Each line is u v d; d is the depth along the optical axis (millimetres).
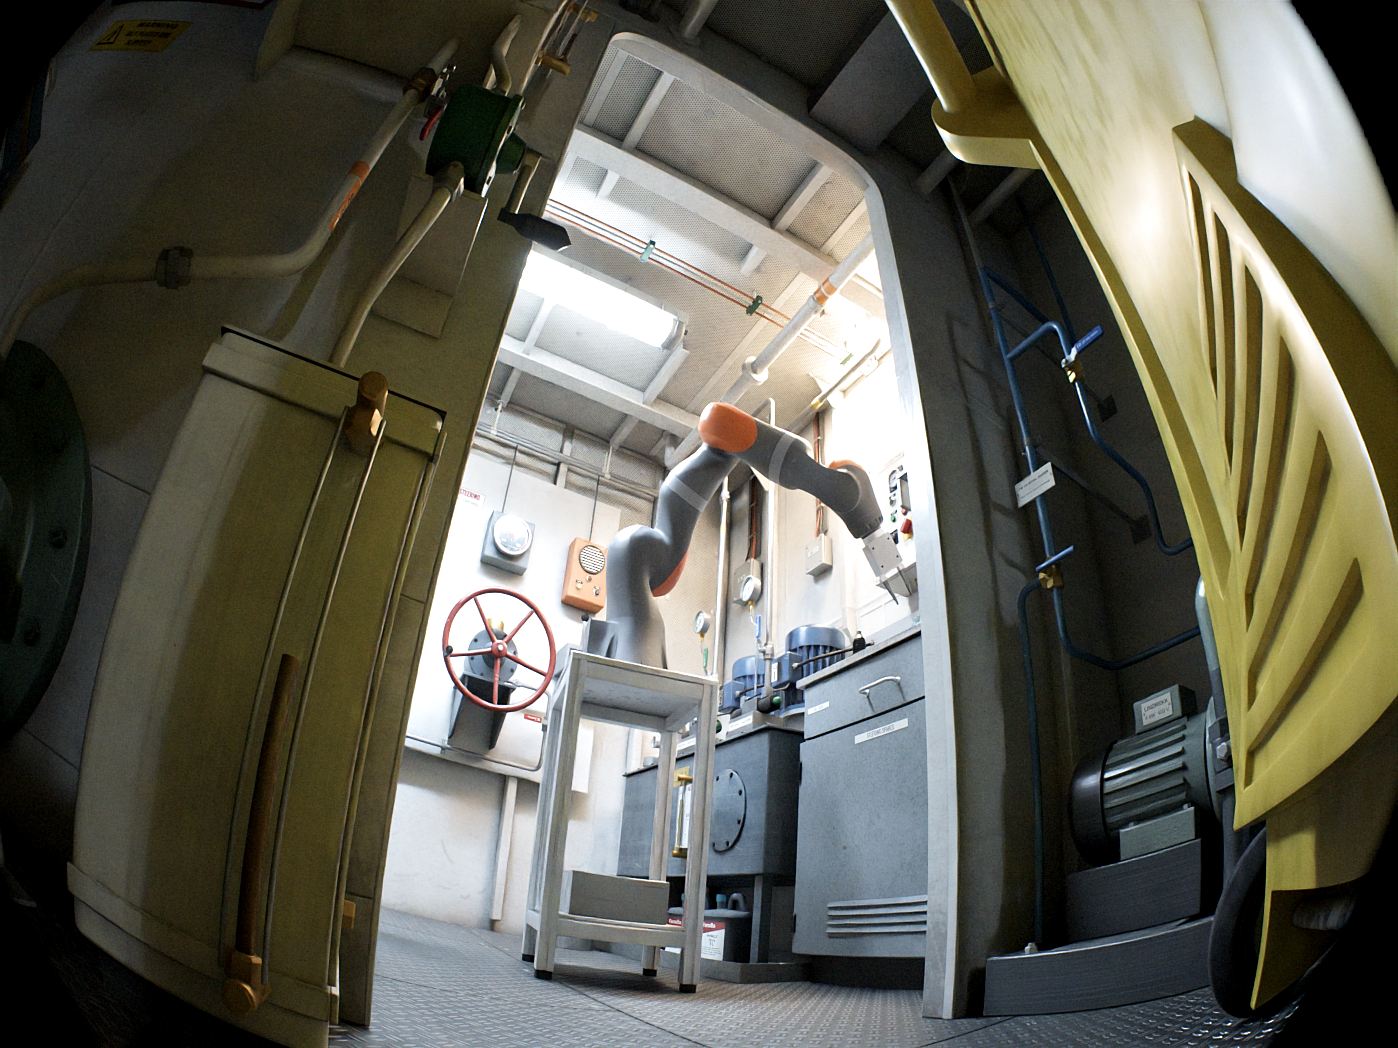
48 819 379
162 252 582
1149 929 699
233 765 335
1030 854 1064
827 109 1775
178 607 351
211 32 868
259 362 439
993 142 859
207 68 838
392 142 987
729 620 3495
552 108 1227
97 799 266
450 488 814
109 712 295
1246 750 242
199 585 365
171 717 322
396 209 937
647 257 2456
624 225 2448
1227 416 268
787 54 1826
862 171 1839
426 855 2368
